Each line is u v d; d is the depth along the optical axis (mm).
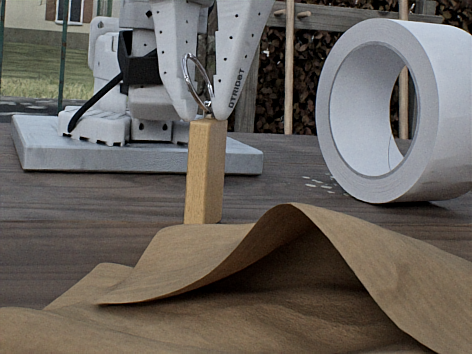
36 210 341
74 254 277
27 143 434
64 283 244
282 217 201
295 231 225
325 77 454
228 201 392
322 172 511
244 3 314
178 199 388
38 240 292
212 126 318
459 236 351
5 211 335
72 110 494
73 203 361
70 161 437
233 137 672
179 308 208
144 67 424
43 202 359
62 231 308
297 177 483
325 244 247
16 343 161
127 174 449
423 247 202
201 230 248
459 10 2764
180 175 459
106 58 503
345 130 450
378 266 182
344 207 399
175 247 241
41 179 415
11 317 169
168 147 460
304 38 2947
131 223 330
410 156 382
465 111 373
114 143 460
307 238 251
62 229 311
